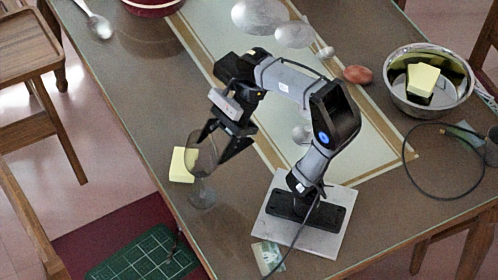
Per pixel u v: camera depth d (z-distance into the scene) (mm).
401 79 2568
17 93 3534
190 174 2321
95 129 3431
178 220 2286
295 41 2382
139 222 2638
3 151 2919
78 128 3432
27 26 2685
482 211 2560
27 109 3485
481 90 2897
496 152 2340
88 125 3442
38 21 2695
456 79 2542
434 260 3106
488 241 2636
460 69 2521
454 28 3797
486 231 2605
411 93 2519
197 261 2558
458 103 2417
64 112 3479
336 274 2188
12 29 2676
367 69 2574
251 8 2623
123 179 3291
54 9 2736
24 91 3541
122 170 3315
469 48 3727
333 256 2204
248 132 2161
